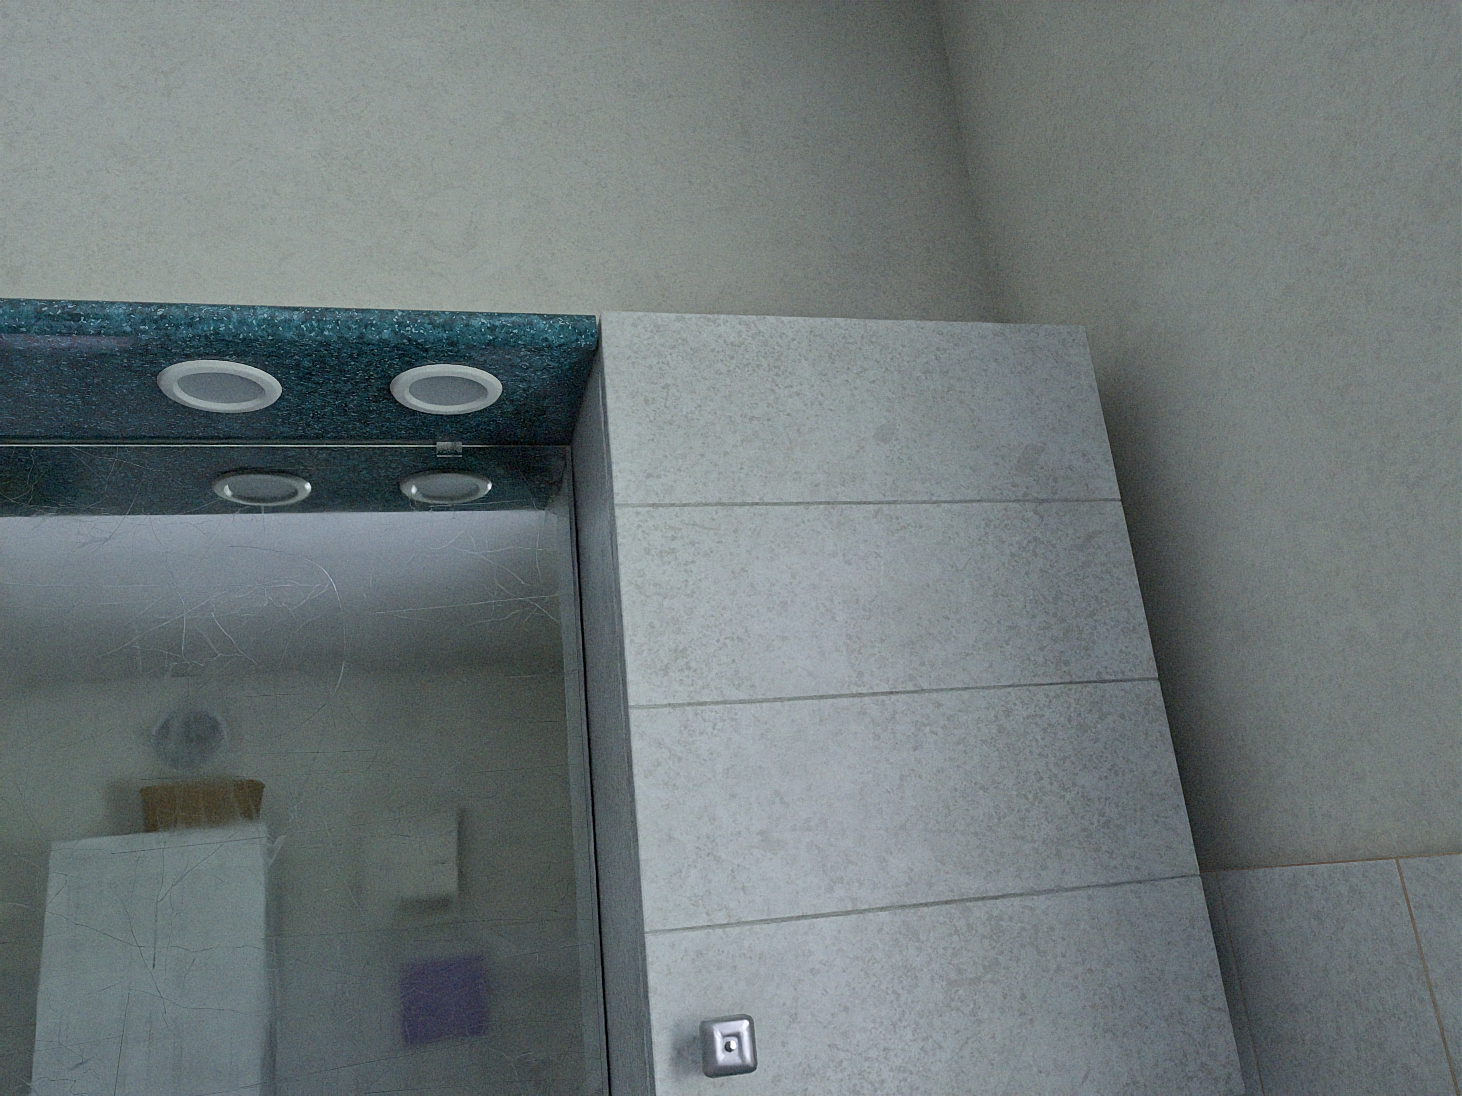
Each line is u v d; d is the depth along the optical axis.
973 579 0.725
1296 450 0.674
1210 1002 0.673
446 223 0.934
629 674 0.655
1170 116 0.782
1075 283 0.902
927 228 1.044
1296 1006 0.673
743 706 0.664
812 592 0.697
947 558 0.725
